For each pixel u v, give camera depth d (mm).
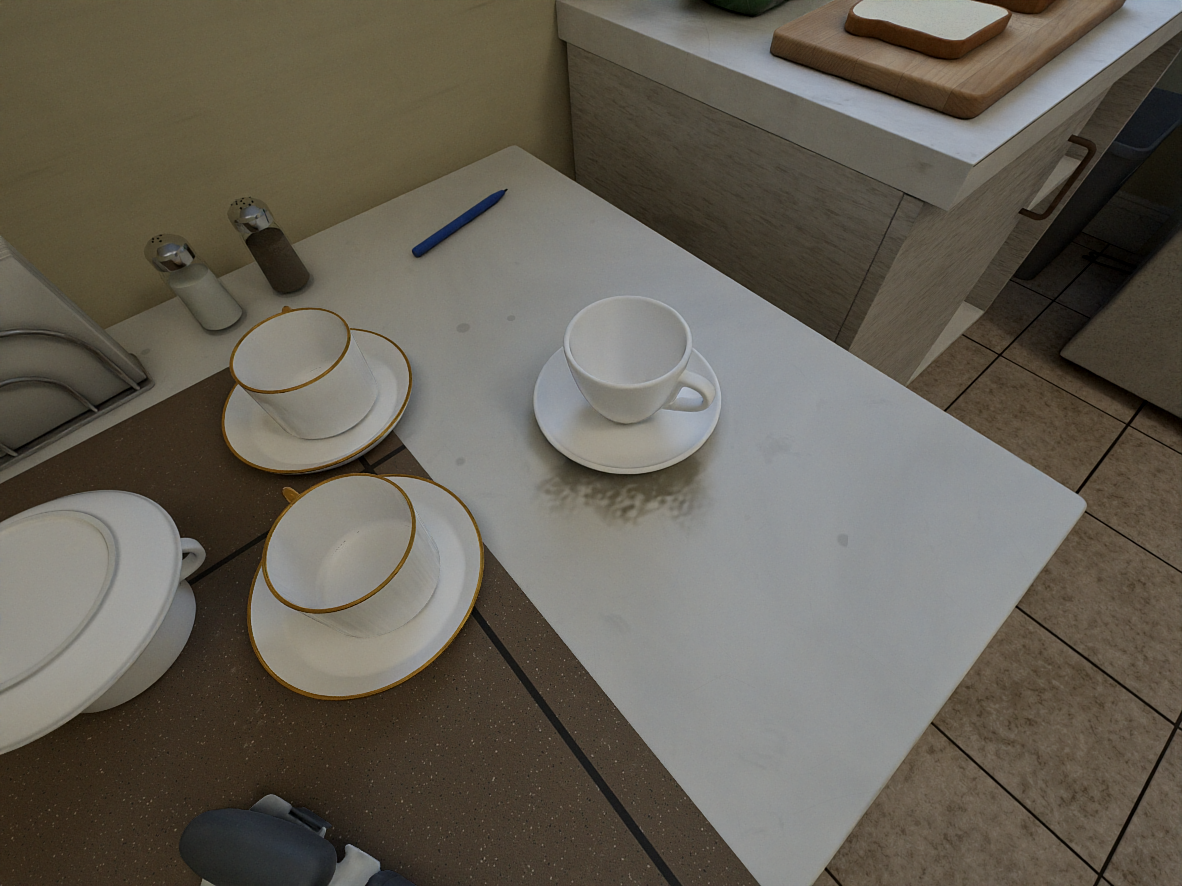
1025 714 946
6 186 418
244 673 323
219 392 450
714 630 328
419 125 597
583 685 312
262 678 321
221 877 221
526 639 328
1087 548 1112
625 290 506
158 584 287
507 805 281
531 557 359
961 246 624
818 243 527
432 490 368
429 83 577
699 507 376
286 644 320
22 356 389
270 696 315
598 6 591
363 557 344
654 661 320
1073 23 480
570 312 492
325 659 316
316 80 509
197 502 391
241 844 226
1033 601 1055
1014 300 1529
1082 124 649
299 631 326
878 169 444
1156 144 1232
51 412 422
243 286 529
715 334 470
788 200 525
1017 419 1299
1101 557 1100
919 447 397
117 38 409
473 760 293
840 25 495
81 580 281
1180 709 942
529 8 597
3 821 285
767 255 584
